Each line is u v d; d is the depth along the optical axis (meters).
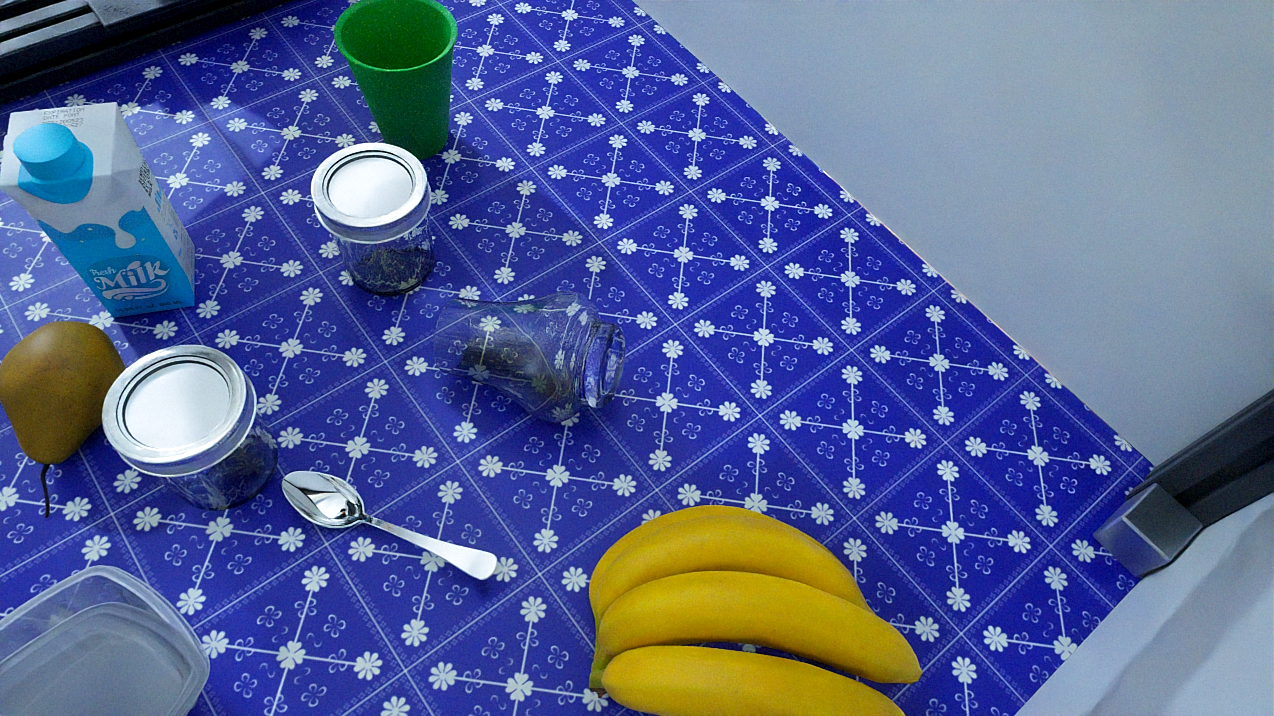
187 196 0.635
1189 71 0.439
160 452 0.438
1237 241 0.464
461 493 0.533
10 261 0.592
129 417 0.451
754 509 0.544
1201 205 0.469
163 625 0.374
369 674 0.474
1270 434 0.462
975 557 0.541
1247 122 0.430
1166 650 0.386
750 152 0.710
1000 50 0.519
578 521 0.530
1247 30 0.409
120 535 0.501
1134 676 0.389
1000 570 0.537
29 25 0.658
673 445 0.563
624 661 0.422
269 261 0.611
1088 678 0.442
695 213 0.670
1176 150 0.465
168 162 0.650
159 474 0.447
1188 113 0.450
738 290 0.634
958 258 0.634
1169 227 0.490
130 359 0.561
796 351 0.610
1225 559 0.438
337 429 0.548
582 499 0.538
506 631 0.492
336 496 0.522
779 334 0.617
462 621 0.493
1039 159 0.536
